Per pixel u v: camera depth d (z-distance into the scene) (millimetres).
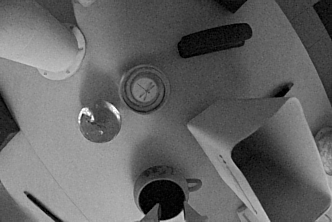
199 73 363
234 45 353
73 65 340
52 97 353
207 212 387
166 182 371
